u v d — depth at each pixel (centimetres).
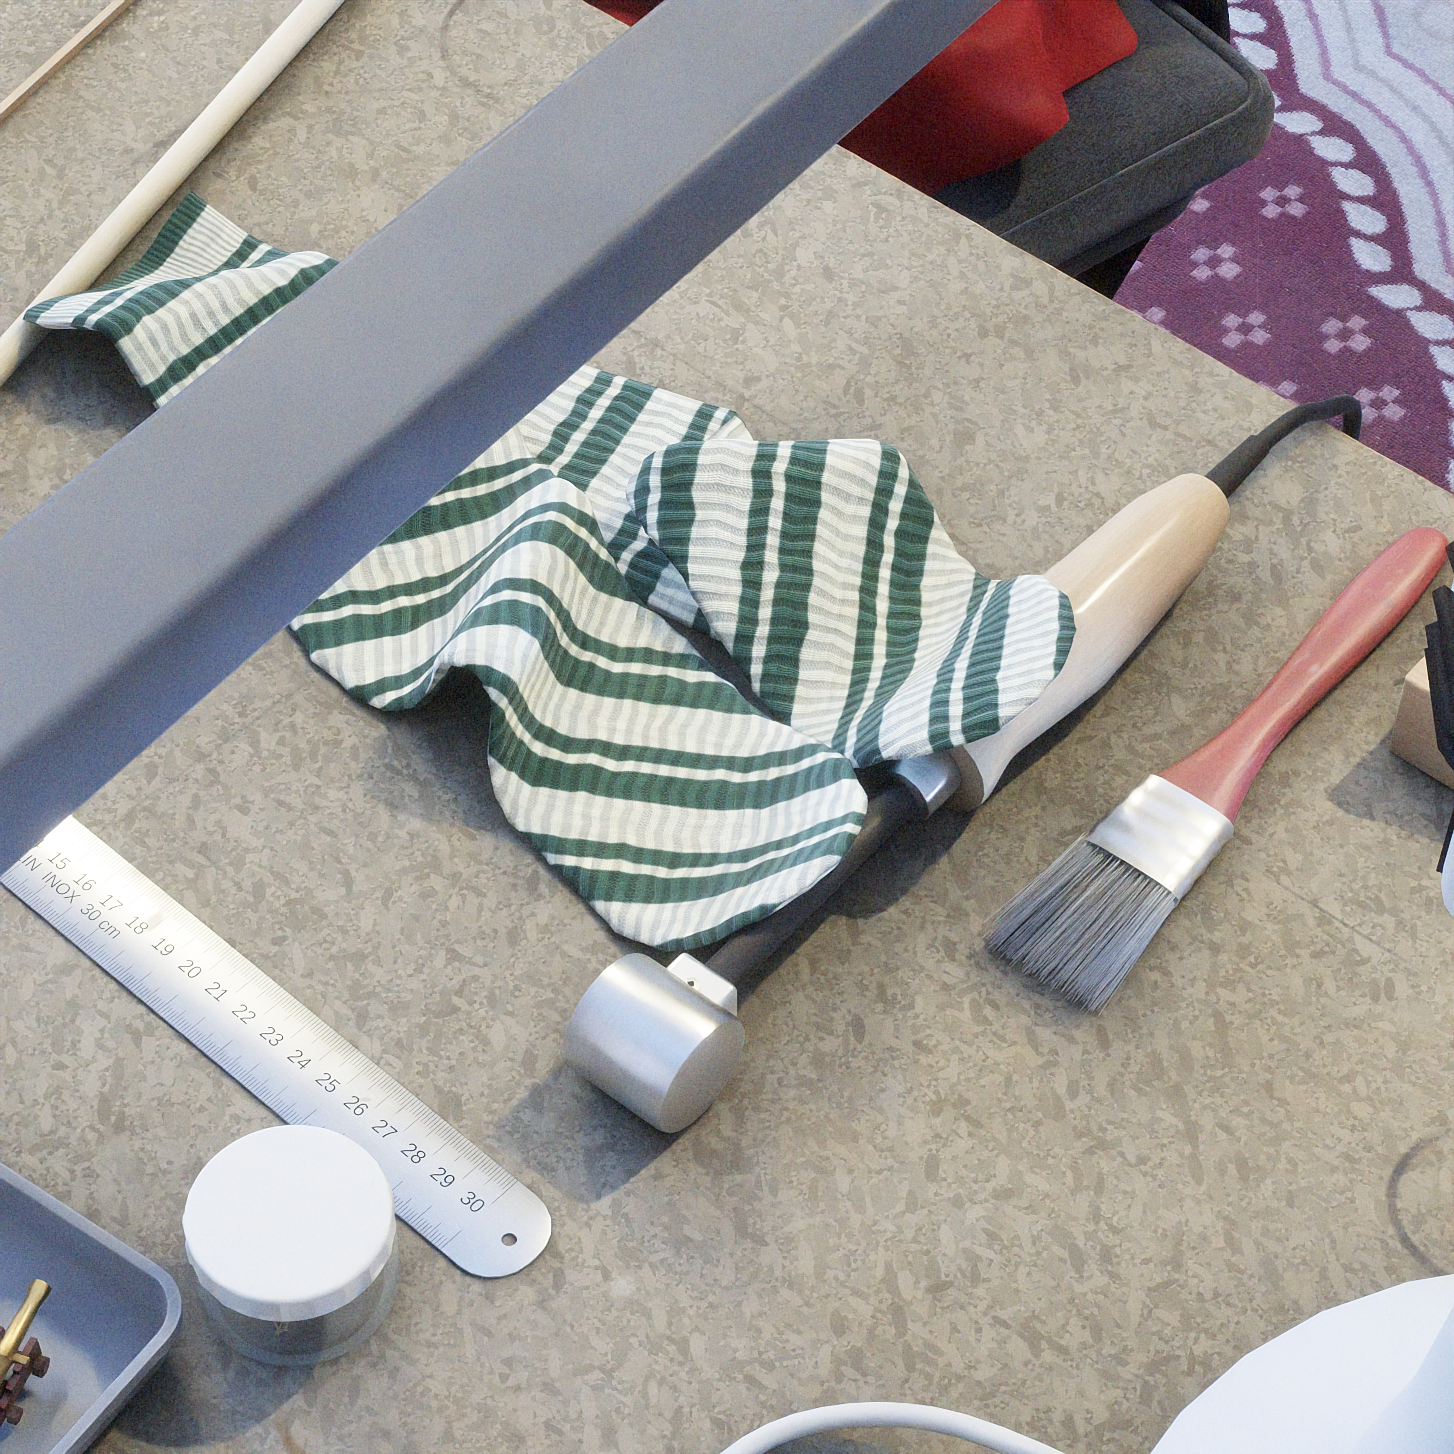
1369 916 90.0
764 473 95.5
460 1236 83.8
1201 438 100.6
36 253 105.2
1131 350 102.8
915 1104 86.4
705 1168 85.2
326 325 44.1
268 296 101.7
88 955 89.0
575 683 94.0
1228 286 215.5
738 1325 82.5
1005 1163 85.3
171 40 111.3
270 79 109.4
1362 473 99.8
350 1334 82.3
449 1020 87.9
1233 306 214.3
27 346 101.7
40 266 104.8
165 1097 86.4
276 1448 80.4
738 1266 83.5
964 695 89.3
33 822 40.7
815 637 94.3
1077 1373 81.7
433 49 111.1
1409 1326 78.8
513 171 46.0
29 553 41.7
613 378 101.4
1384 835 91.7
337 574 43.6
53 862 90.8
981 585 95.5
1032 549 97.9
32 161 107.7
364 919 89.8
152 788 92.4
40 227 105.9
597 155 46.2
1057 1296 83.0
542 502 95.9
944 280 104.6
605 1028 84.2
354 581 96.5
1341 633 94.8
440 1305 82.8
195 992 88.2
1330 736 93.7
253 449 42.8
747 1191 84.8
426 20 112.0
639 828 91.2
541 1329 82.4
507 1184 84.7
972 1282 83.2
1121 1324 82.6
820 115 48.1
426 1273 83.3
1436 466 206.0
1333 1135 85.9
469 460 44.9
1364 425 208.0
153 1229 84.0
